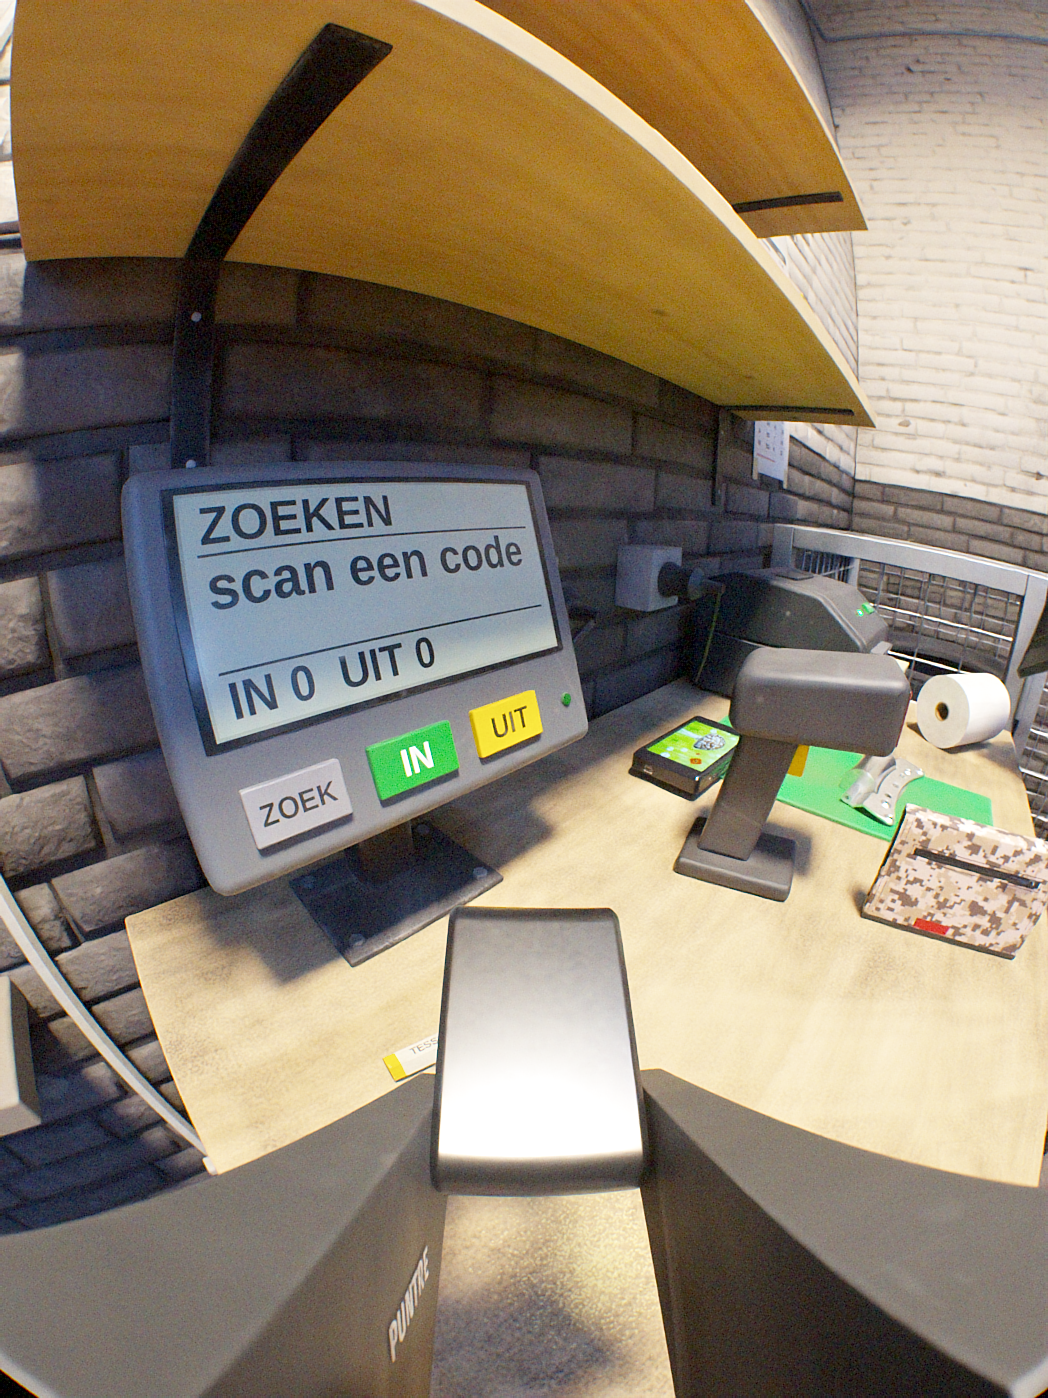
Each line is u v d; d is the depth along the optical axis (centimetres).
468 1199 13.2
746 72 24.4
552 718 29.1
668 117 34.8
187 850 28.7
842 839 36.1
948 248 97.7
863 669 25.5
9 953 18.5
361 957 25.1
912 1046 17.7
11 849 19.0
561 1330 7.7
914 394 127.7
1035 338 89.4
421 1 5.6
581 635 35.9
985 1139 11.1
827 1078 17.4
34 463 17.0
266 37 5.5
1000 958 21.4
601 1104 6.0
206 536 16.4
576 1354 6.7
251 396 25.0
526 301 32.5
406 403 33.0
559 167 15.2
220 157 11.0
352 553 20.8
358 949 25.6
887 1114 14.5
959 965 21.9
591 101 10.9
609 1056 6.7
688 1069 19.3
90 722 22.6
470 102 10.7
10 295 12.0
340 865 32.4
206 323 20.9
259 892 29.3
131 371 19.3
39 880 21.0
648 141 13.4
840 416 57.7
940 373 118.7
